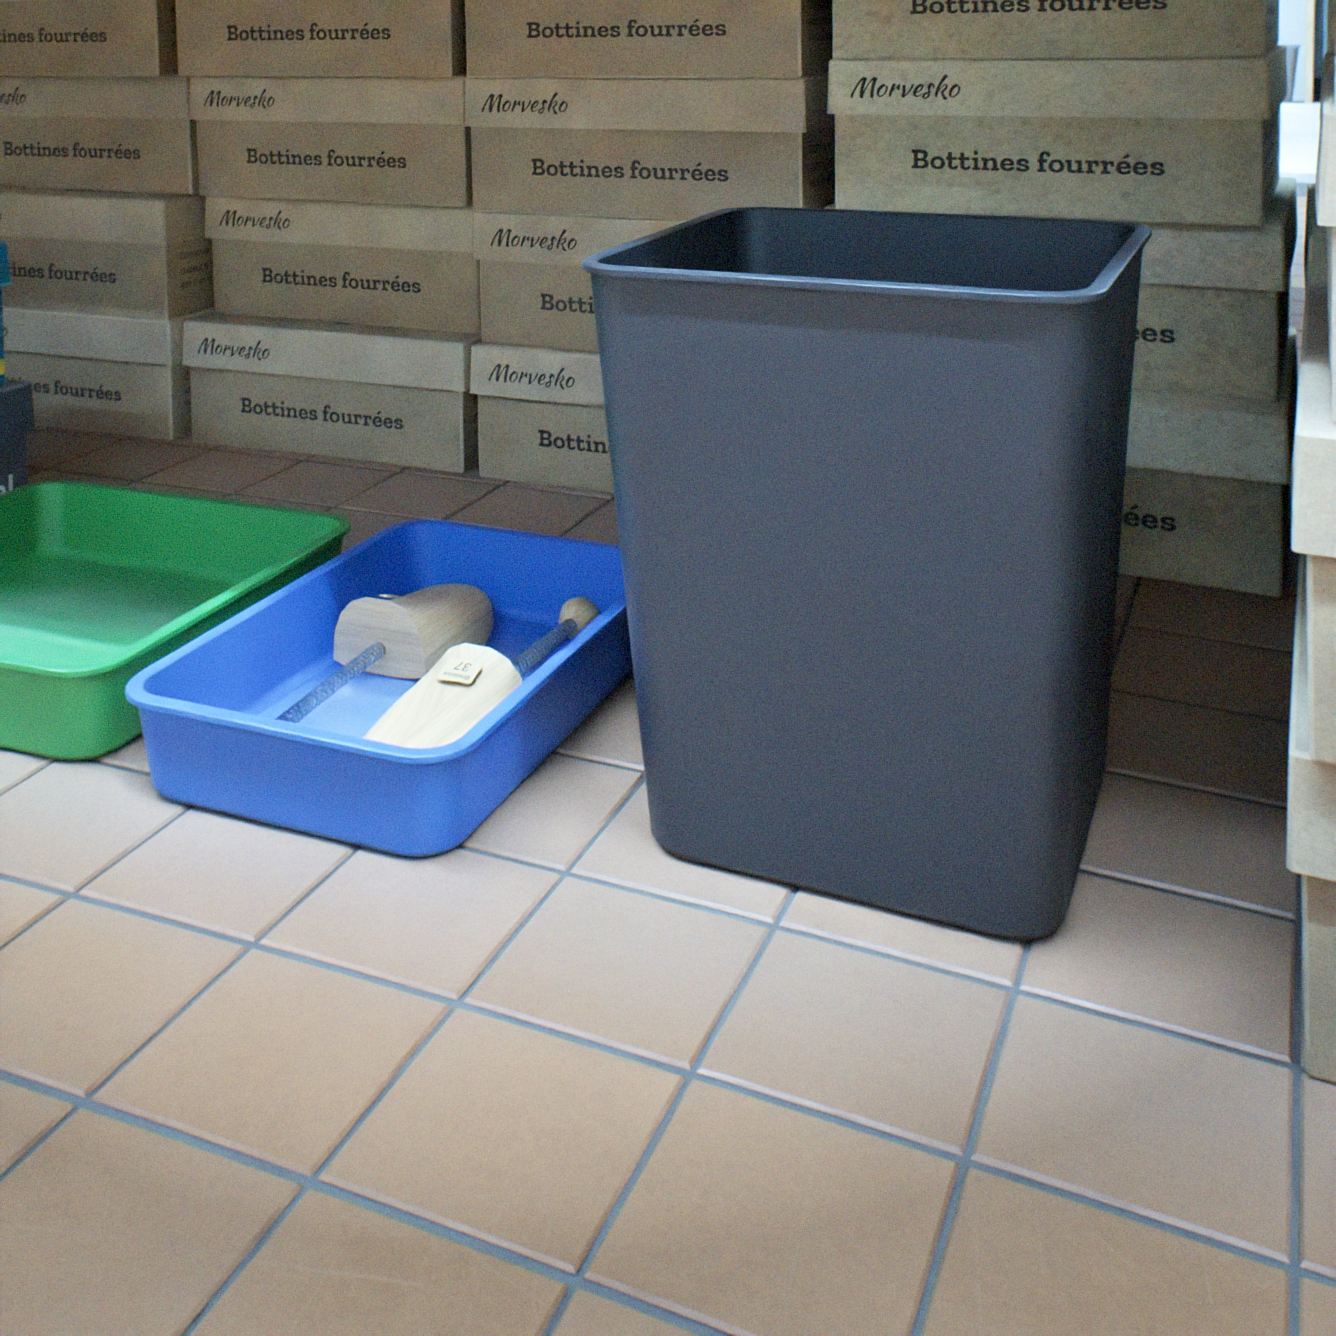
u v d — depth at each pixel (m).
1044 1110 0.632
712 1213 0.582
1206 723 0.954
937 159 1.253
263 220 1.589
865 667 0.746
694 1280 0.554
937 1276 0.556
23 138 1.713
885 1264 0.560
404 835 0.808
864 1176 0.599
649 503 0.783
